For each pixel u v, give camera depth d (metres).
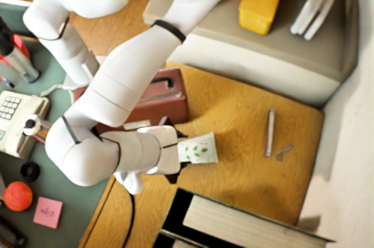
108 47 1.893
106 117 0.401
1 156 0.955
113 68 0.390
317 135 0.721
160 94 0.698
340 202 0.456
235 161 0.764
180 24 0.397
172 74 0.707
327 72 0.622
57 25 0.679
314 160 0.704
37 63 1.040
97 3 0.497
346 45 0.596
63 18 0.688
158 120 0.787
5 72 1.069
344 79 0.605
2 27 0.757
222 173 0.763
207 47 0.806
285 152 0.733
